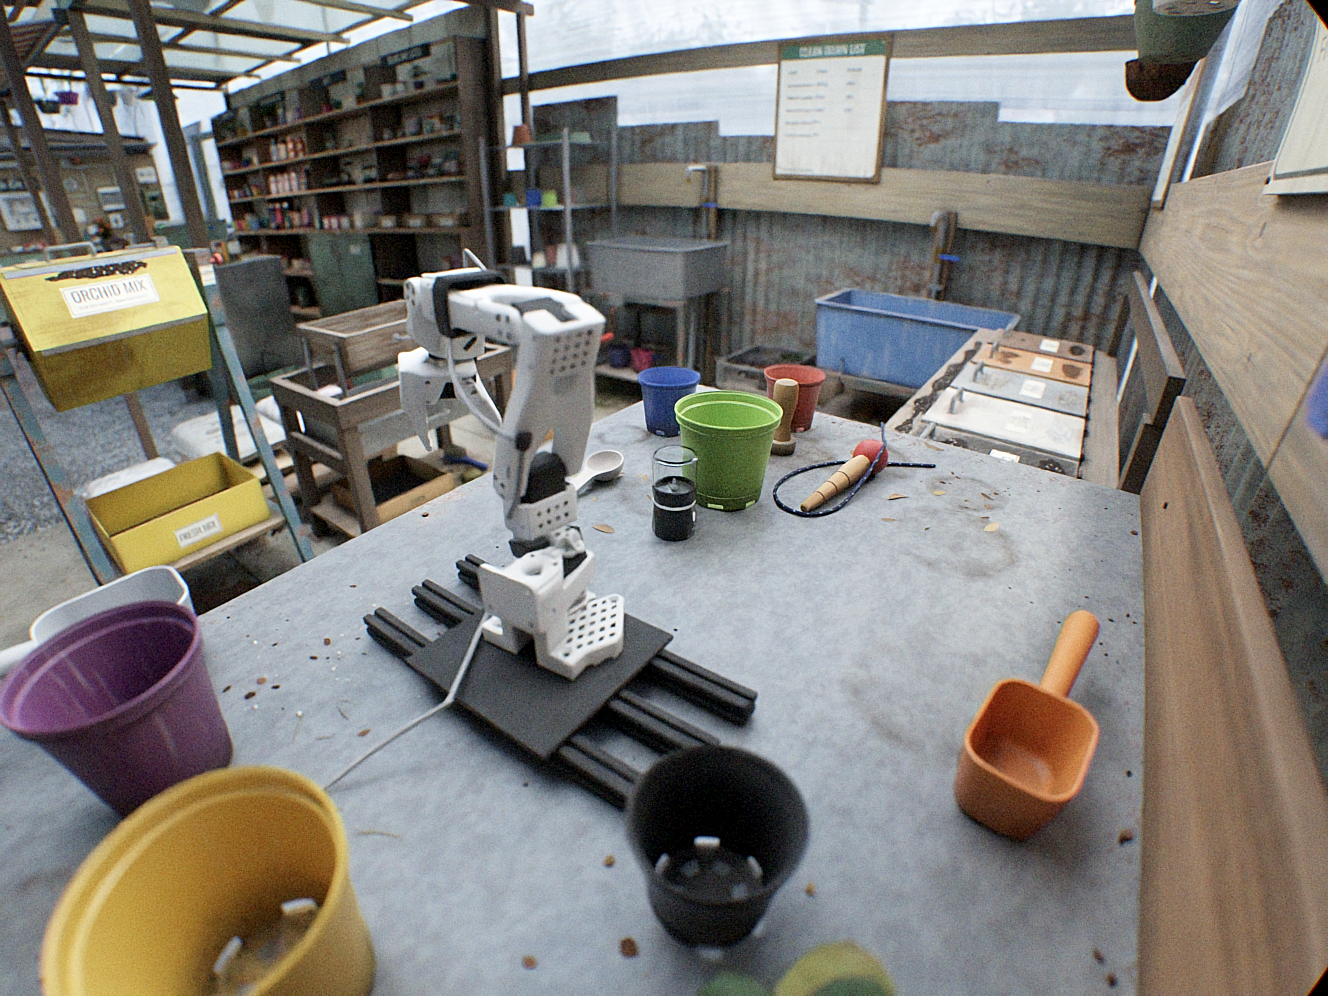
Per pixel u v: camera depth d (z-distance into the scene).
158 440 3.204
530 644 0.473
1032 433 1.177
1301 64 0.946
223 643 0.506
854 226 2.964
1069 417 1.261
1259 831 0.219
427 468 2.348
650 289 3.121
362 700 0.455
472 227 4.051
